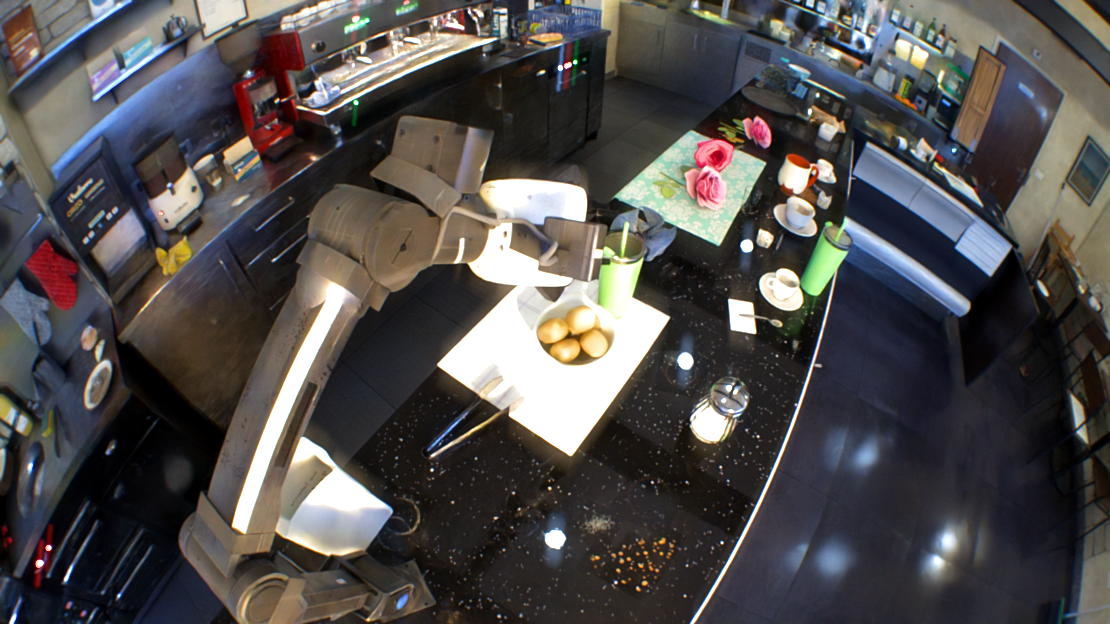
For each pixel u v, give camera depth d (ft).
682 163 4.106
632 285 2.617
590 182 8.974
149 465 2.916
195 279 3.507
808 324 2.887
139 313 2.859
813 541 4.543
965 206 4.809
